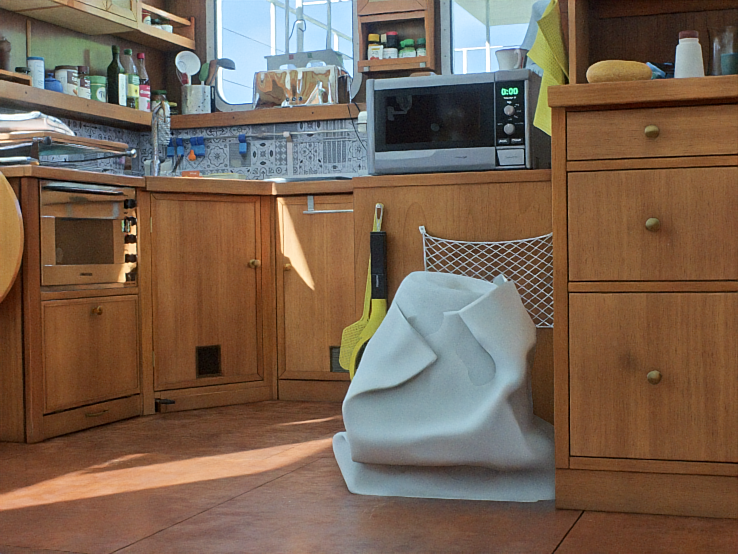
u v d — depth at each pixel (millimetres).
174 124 4825
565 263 2286
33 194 3223
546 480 2405
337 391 4078
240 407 3954
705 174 2187
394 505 2364
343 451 2540
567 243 2288
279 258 4140
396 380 2442
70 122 4436
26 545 2059
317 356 4101
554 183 2289
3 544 2067
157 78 5070
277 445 3142
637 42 2644
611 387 2260
